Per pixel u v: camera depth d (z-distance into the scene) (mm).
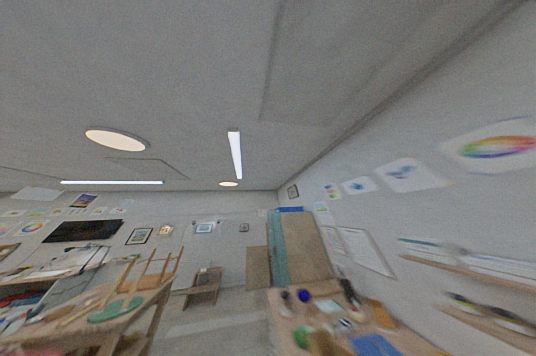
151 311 1650
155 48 534
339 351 466
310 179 1821
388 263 803
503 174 455
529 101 418
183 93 732
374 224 899
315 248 1400
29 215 2440
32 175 1787
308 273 1230
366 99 827
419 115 685
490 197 478
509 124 447
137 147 1189
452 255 502
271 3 433
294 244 1398
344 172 1194
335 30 490
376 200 892
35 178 1908
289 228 1517
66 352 1061
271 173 2238
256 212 3173
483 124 498
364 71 639
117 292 1196
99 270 2057
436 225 609
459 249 541
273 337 801
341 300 916
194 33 496
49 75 614
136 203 2899
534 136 407
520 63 434
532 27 418
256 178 2504
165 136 1106
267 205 3360
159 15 448
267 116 904
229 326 1373
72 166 1609
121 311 934
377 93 787
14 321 896
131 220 2638
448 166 580
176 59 574
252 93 751
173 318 1518
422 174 663
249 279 2135
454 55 576
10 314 759
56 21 451
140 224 2610
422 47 571
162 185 2709
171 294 1979
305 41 517
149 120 920
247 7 440
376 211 889
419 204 671
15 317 918
